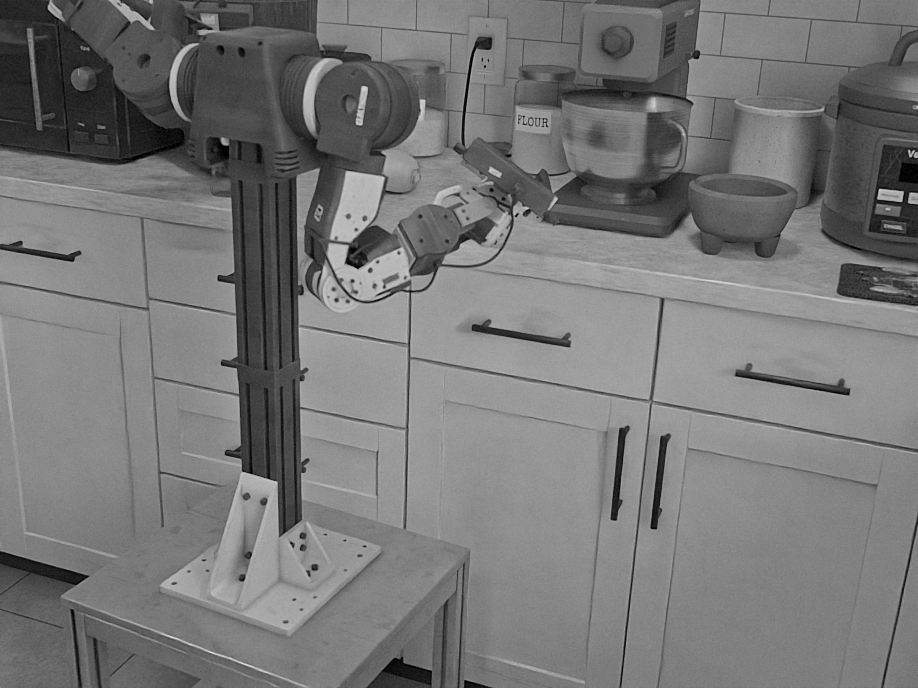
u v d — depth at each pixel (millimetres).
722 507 1791
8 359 2237
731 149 2053
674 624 1894
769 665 1855
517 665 2031
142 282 2044
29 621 2380
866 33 2047
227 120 1424
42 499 2334
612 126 1806
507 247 1763
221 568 1640
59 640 2325
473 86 2345
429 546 1804
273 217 1486
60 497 2313
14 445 2303
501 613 2014
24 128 2195
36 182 2034
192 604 1639
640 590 1886
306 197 1996
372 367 1929
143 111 1537
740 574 1819
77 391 2199
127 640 1615
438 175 2180
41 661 2262
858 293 1593
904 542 1695
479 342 1839
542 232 1847
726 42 2138
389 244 1440
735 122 2036
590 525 1888
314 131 1400
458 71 2346
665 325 1716
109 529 2293
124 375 2133
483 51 2306
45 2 2083
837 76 2088
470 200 1493
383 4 2356
